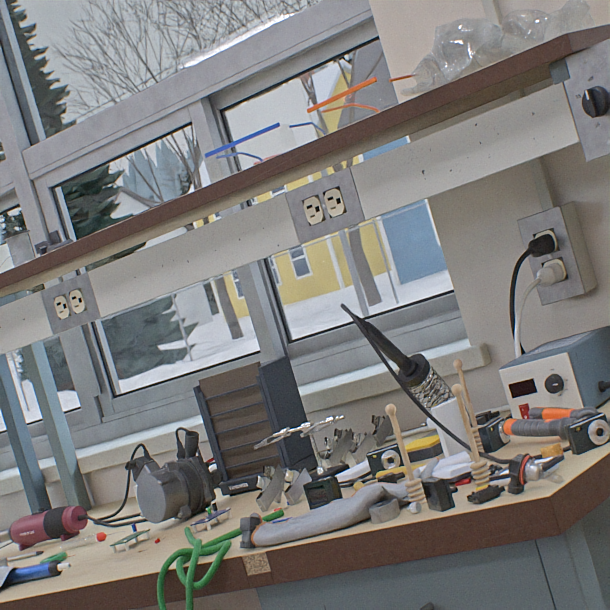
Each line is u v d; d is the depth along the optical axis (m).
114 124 2.783
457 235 2.219
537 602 1.595
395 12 2.209
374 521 1.677
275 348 2.663
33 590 2.079
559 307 2.138
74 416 3.069
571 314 2.128
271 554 1.750
